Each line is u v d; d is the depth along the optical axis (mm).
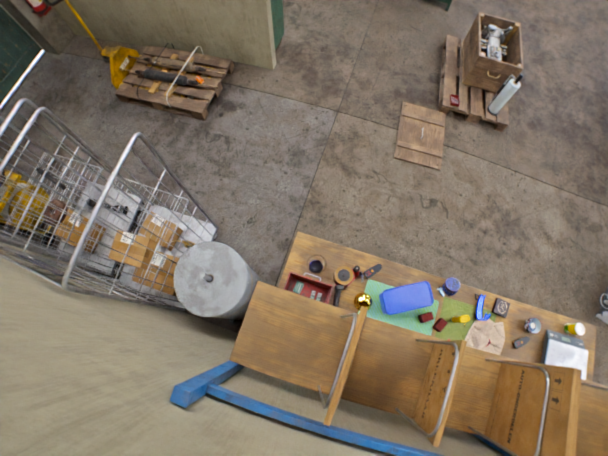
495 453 1004
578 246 2952
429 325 1898
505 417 948
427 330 1890
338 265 2014
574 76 3626
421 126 3316
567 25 3905
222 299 1819
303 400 1088
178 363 981
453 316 1905
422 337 1164
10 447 307
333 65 3596
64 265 1964
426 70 3590
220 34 3248
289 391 1164
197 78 3335
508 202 3096
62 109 3485
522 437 818
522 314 1905
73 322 896
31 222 2721
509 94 2907
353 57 3636
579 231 3000
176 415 573
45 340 645
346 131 3325
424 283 1845
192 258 1888
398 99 3454
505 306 1893
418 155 3212
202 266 1875
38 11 3224
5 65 3435
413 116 3331
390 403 1095
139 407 537
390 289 1833
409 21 3849
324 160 3226
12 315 701
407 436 964
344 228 3022
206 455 459
